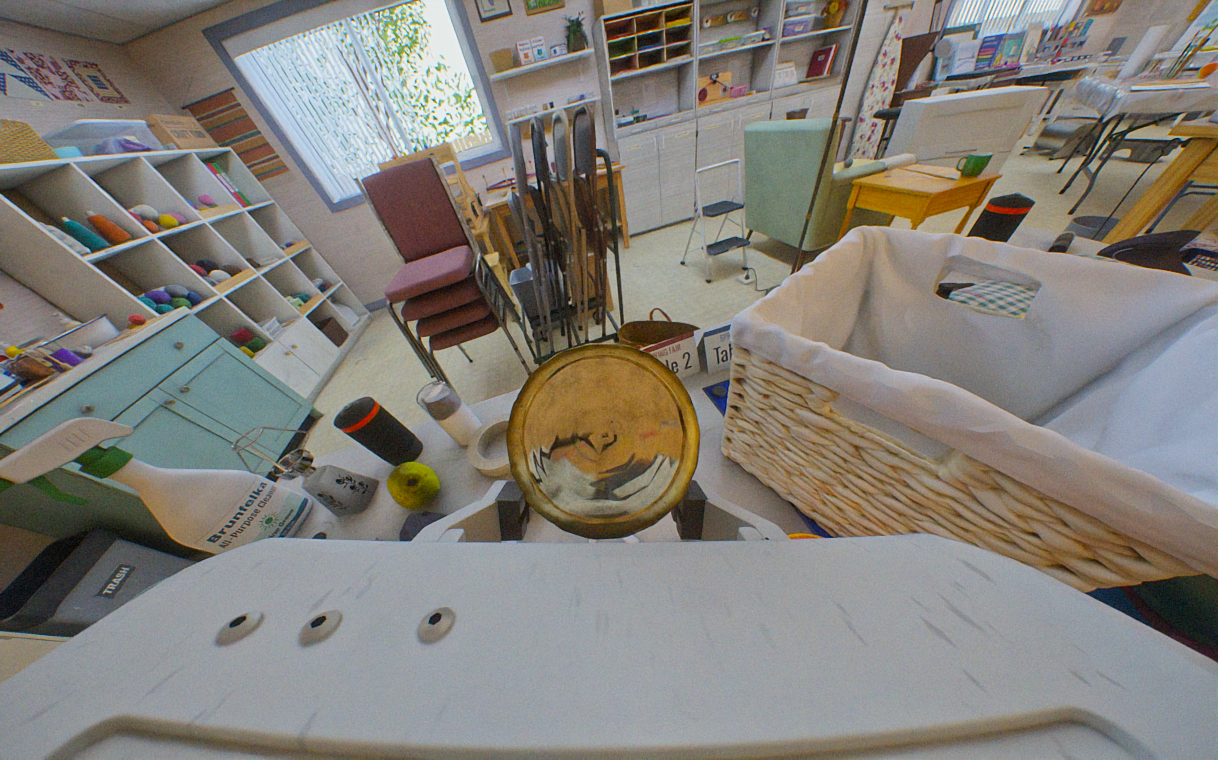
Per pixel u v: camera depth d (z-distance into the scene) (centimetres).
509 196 121.2
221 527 34.2
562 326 153.7
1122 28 302.3
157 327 120.0
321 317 259.9
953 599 5.0
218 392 138.3
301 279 235.5
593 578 5.7
